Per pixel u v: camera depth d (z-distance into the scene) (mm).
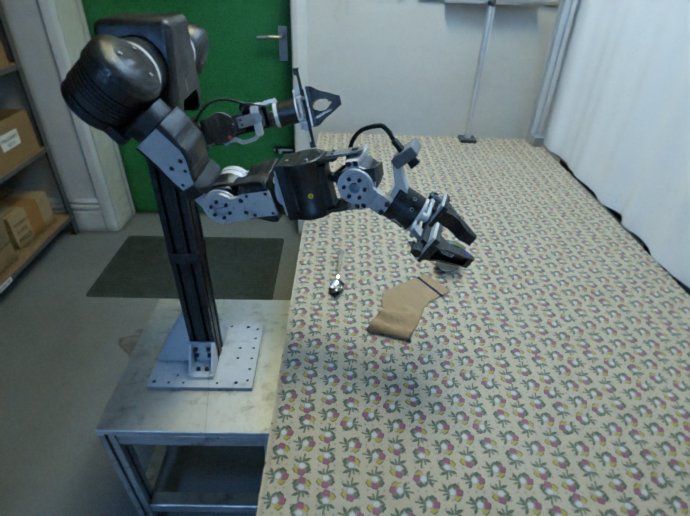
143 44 632
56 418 1484
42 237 2204
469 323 824
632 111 1119
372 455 601
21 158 2002
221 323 1117
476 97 1552
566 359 753
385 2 1856
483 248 1038
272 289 2092
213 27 2093
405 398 681
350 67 2008
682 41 962
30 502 1248
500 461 596
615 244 1068
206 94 2275
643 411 666
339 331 799
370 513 537
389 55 1978
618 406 674
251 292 2068
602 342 789
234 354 1111
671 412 665
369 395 684
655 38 1043
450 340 786
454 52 1969
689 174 926
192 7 2043
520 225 1133
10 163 1932
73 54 1992
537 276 951
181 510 1143
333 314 836
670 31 982
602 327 822
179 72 692
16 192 2242
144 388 1028
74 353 1730
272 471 579
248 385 1032
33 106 2062
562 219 1165
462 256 608
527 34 1923
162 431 936
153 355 1113
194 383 1032
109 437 947
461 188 1306
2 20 1834
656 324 831
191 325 1029
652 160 1040
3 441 1404
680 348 779
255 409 989
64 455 1374
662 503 549
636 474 581
